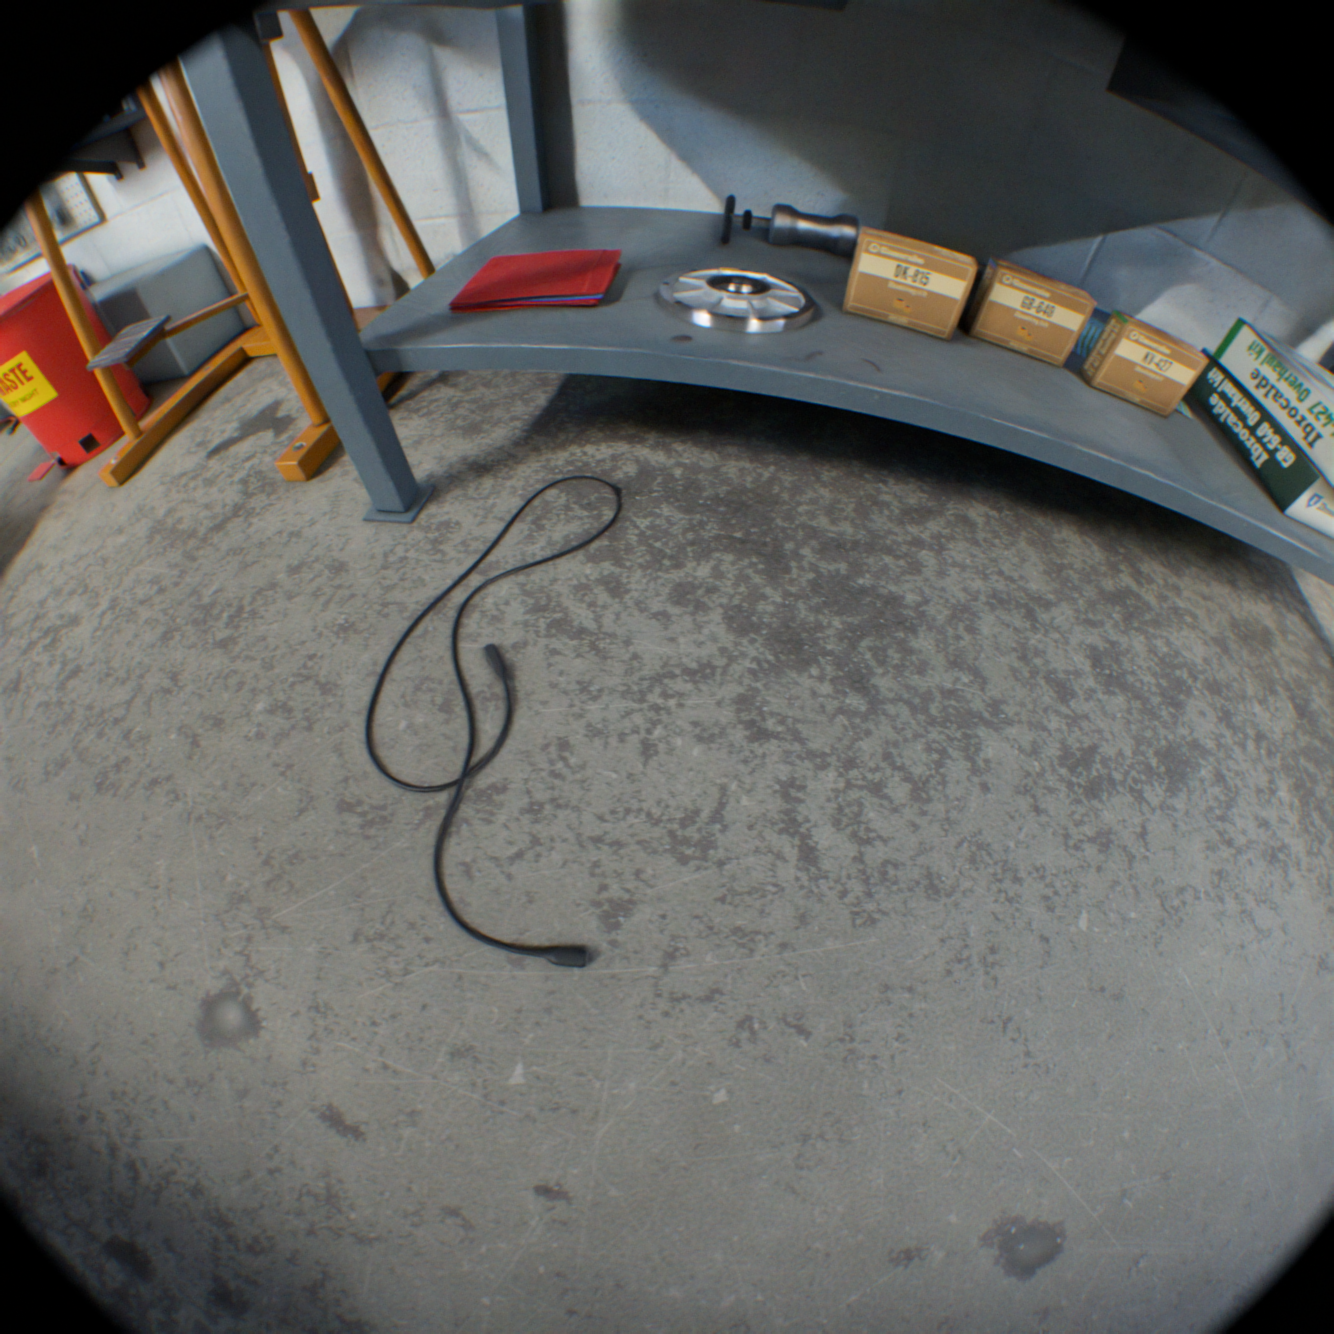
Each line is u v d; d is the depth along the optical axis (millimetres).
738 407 778
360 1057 367
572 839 464
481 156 685
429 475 686
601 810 478
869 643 572
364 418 508
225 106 201
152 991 366
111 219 666
